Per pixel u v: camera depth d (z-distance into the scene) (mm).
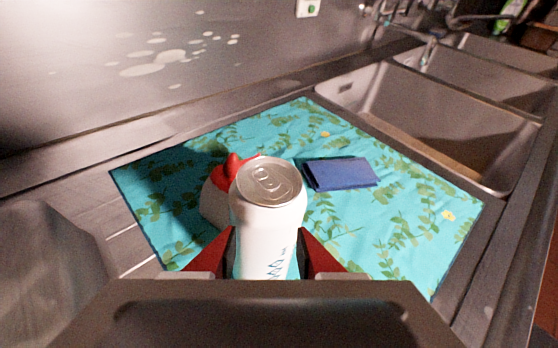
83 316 58
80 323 56
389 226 381
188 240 330
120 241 322
